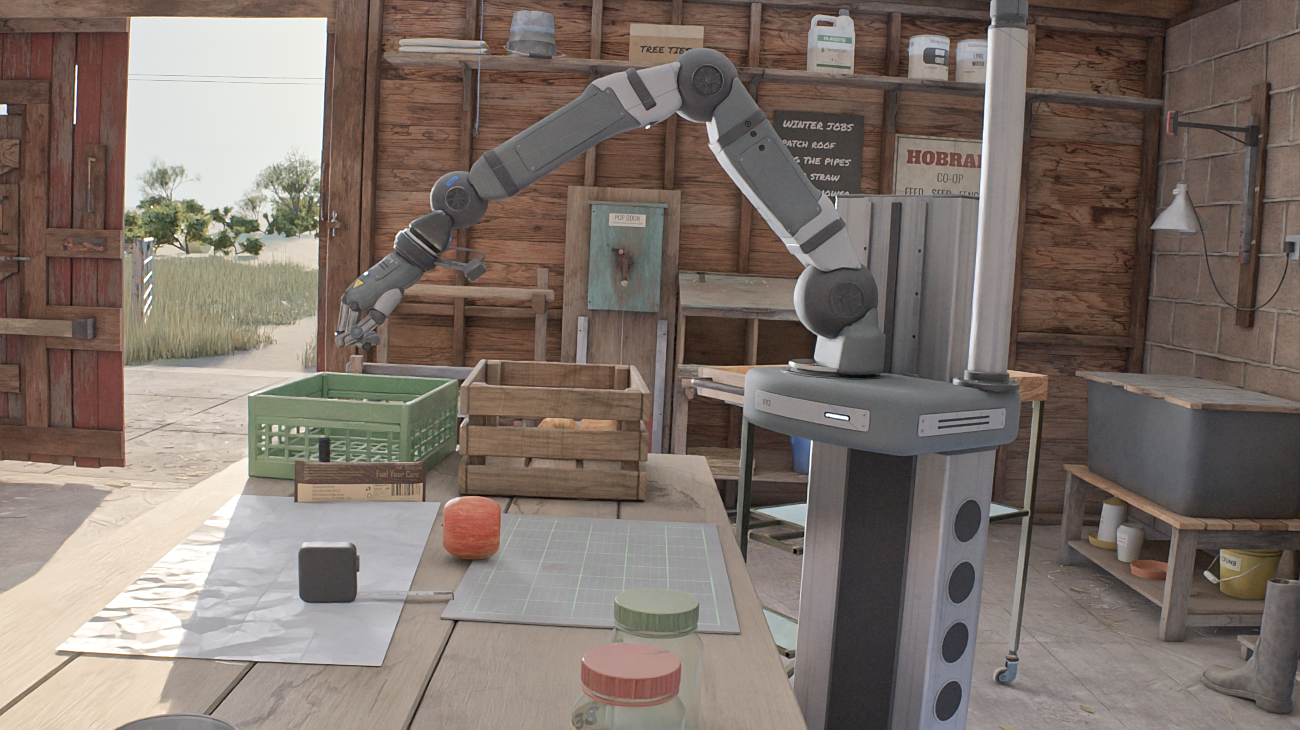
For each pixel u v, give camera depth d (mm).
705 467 1980
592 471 1667
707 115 1459
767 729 882
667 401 4881
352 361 4296
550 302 4930
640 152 4861
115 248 4913
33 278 4923
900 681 1584
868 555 1630
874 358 1485
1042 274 4940
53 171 4892
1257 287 3962
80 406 5018
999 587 3986
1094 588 3996
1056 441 5030
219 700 877
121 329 4971
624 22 4793
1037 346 4977
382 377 2017
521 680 962
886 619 1604
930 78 4548
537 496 1667
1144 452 3706
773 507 2901
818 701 1720
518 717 884
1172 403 3460
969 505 1552
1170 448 3510
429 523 1485
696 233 4901
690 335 4838
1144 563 3895
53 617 1027
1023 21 1404
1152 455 3644
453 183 1429
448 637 1070
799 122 4842
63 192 4904
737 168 1460
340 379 2022
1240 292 4044
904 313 1571
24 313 4949
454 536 1285
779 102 4840
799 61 4823
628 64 4507
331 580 1127
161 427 6438
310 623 1067
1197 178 4449
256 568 1234
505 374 2011
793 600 3762
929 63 4542
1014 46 1399
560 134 1435
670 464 1993
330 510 1523
